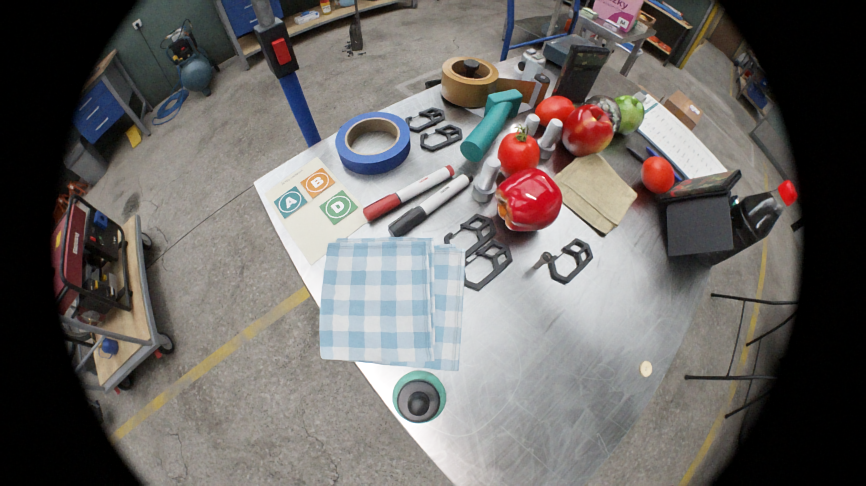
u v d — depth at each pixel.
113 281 0.837
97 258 0.829
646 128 0.447
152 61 1.585
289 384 0.975
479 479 0.212
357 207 0.344
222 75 2.059
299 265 0.311
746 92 2.494
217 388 0.933
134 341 0.714
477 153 0.348
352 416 0.935
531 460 0.220
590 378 0.256
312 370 1.008
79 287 0.546
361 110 1.694
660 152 0.421
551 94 0.449
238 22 1.630
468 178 0.352
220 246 1.242
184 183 1.438
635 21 0.960
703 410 0.858
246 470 0.783
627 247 0.329
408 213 0.325
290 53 0.382
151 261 1.184
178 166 1.511
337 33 2.309
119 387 0.757
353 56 2.050
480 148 0.338
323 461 0.843
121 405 0.786
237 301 1.119
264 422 0.893
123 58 1.293
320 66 1.988
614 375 0.256
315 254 0.316
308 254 0.316
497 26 2.435
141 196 1.400
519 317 0.289
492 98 0.381
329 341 0.268
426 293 0.295
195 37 1.773
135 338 0.725
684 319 0.281
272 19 0.324
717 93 2.500
